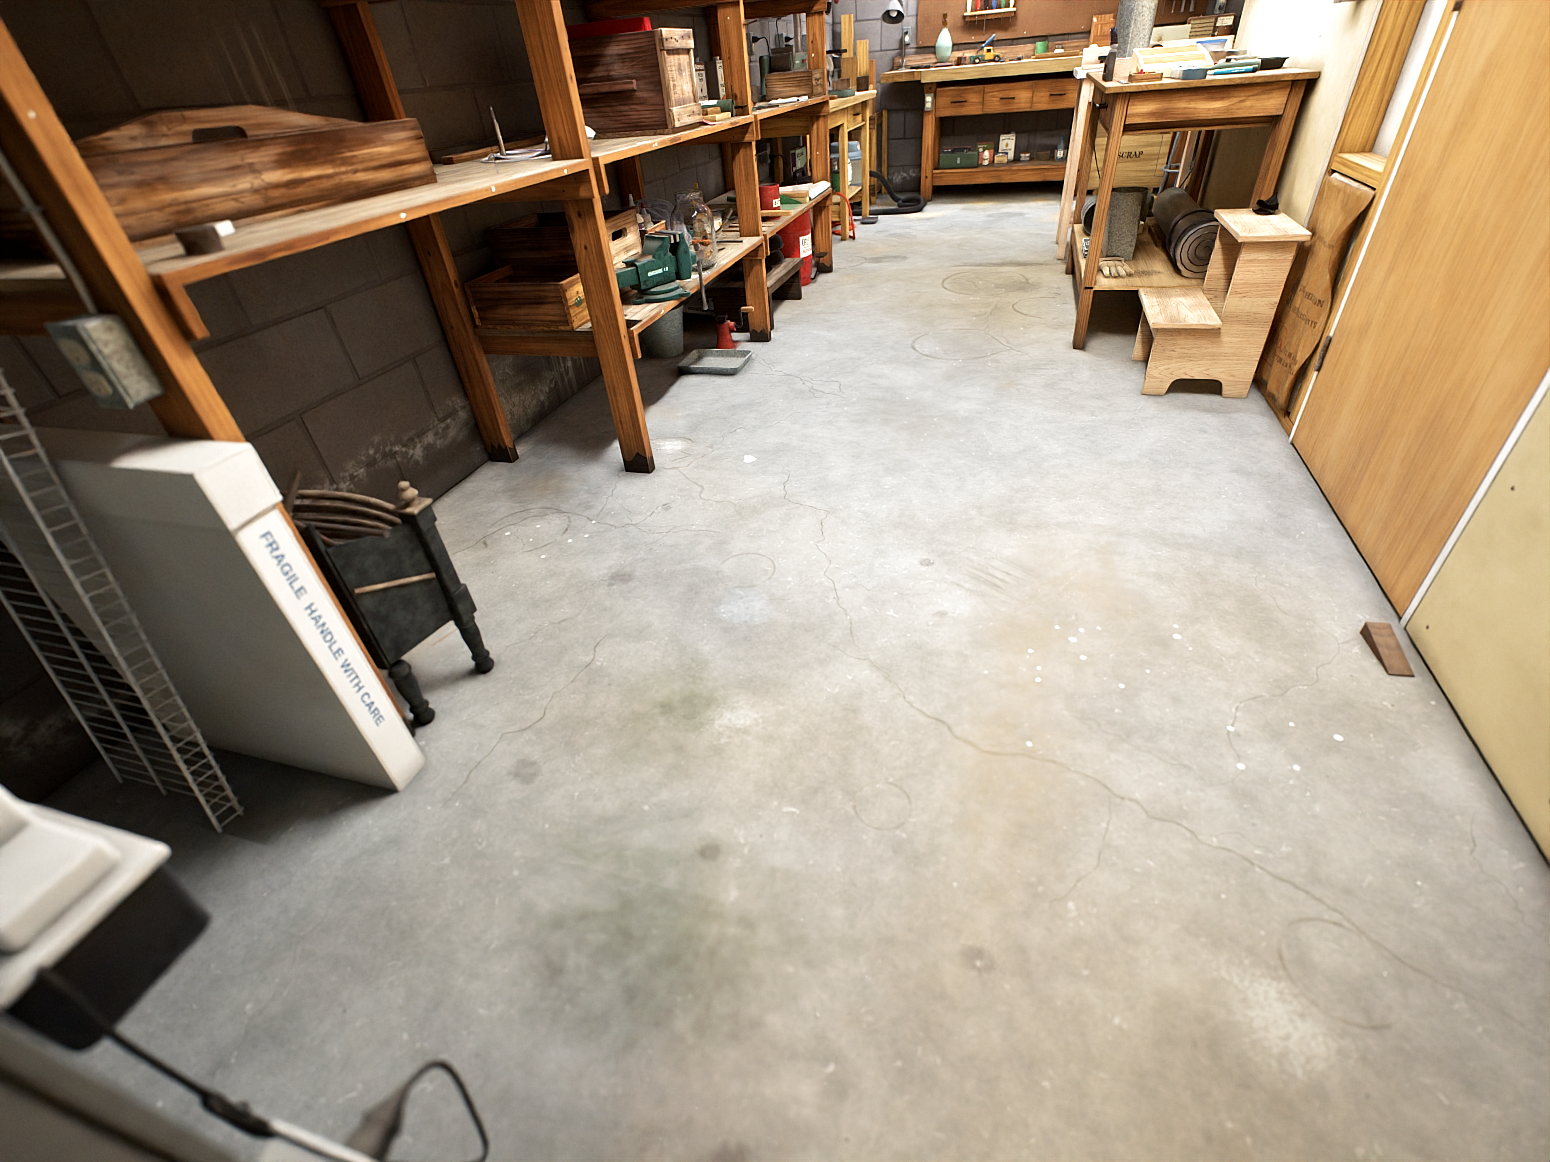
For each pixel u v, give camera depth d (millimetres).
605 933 1016
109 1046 943
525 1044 906
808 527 1858
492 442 2287
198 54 1405
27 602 1246
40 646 1271
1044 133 5627
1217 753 1186
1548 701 1015
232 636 1088
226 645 1111
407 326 1968
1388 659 1313
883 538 1788
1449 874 992
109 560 1057
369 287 1840
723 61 2539
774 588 1653
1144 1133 785
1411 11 1767
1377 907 963
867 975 942
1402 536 1424
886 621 1526
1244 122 2290
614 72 2064
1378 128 1911
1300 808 1092
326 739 1210
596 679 1448
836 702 1346
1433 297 1413
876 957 960
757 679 1413
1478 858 1007
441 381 2109
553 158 1692
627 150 1815
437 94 1978
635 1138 817
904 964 950
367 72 1697
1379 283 1628
